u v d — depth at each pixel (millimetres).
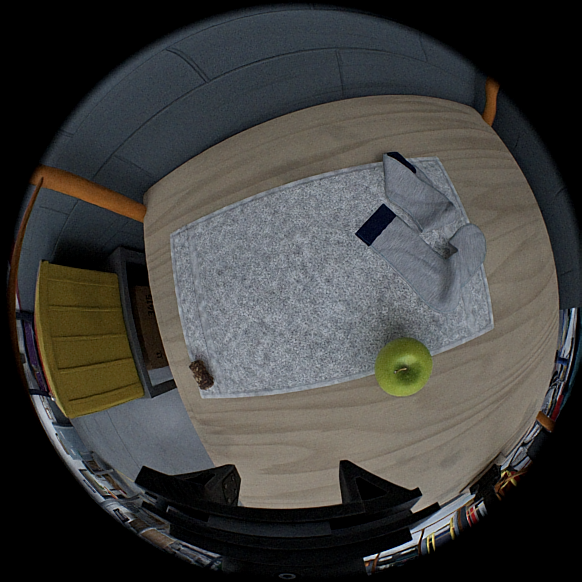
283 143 362
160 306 393
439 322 297
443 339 295
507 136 255
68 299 339
